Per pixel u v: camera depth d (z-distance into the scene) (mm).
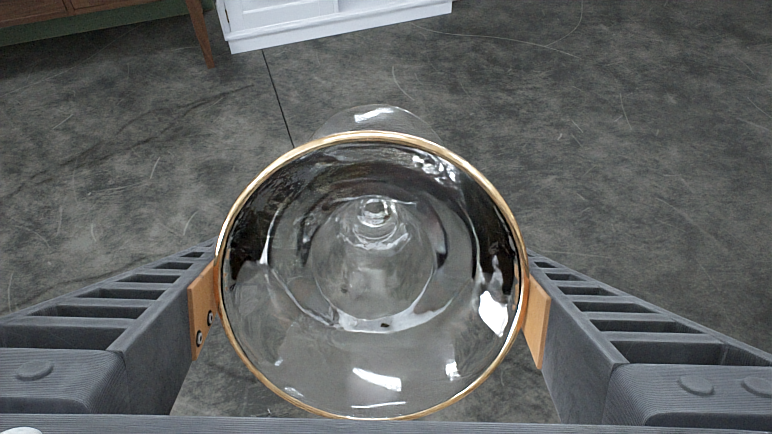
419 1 2431
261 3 2249
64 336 100
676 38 2374
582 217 1781
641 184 1864
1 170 1956
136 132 2066
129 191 1884
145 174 1932
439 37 2409
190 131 2064
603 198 1829
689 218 1771
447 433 70
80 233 1776
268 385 144
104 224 1797
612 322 112
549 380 124
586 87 2183
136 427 69
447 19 2494
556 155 1955
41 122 2110
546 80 2214
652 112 2085
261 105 2149
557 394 119
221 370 1481
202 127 2077
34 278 1672
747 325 1536
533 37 2397
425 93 2177
